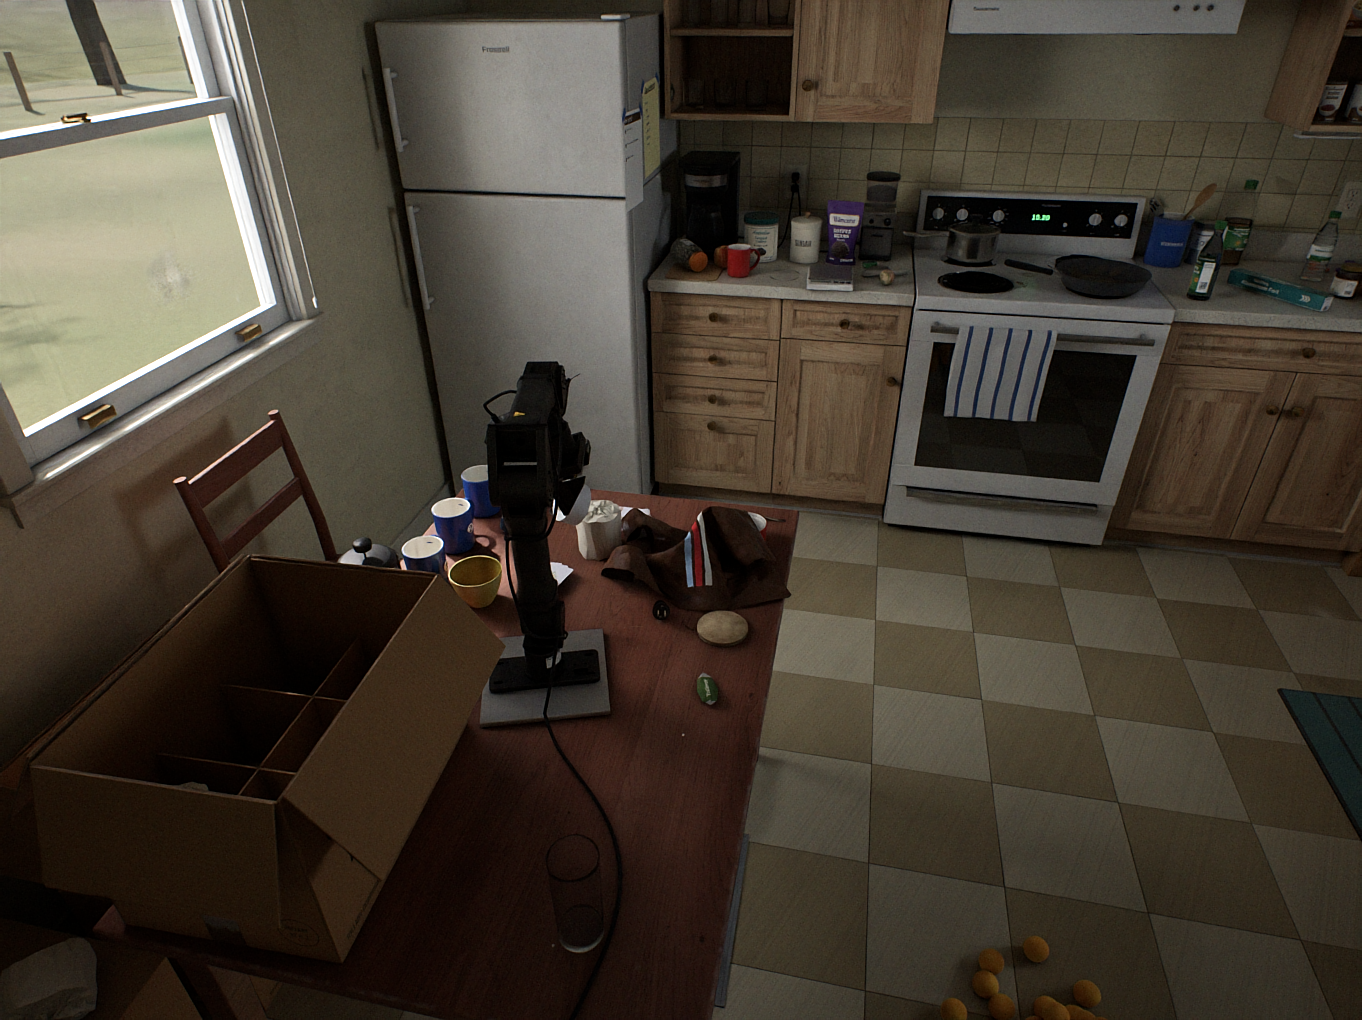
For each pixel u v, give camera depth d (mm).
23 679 1674
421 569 1633
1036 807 2138
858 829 2089
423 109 2611
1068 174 3008
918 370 2822
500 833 1207
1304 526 2884
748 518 1775
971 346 2675
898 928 1871
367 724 1011
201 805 902
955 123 3000
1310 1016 1704
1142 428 2822
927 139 3045
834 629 2730
